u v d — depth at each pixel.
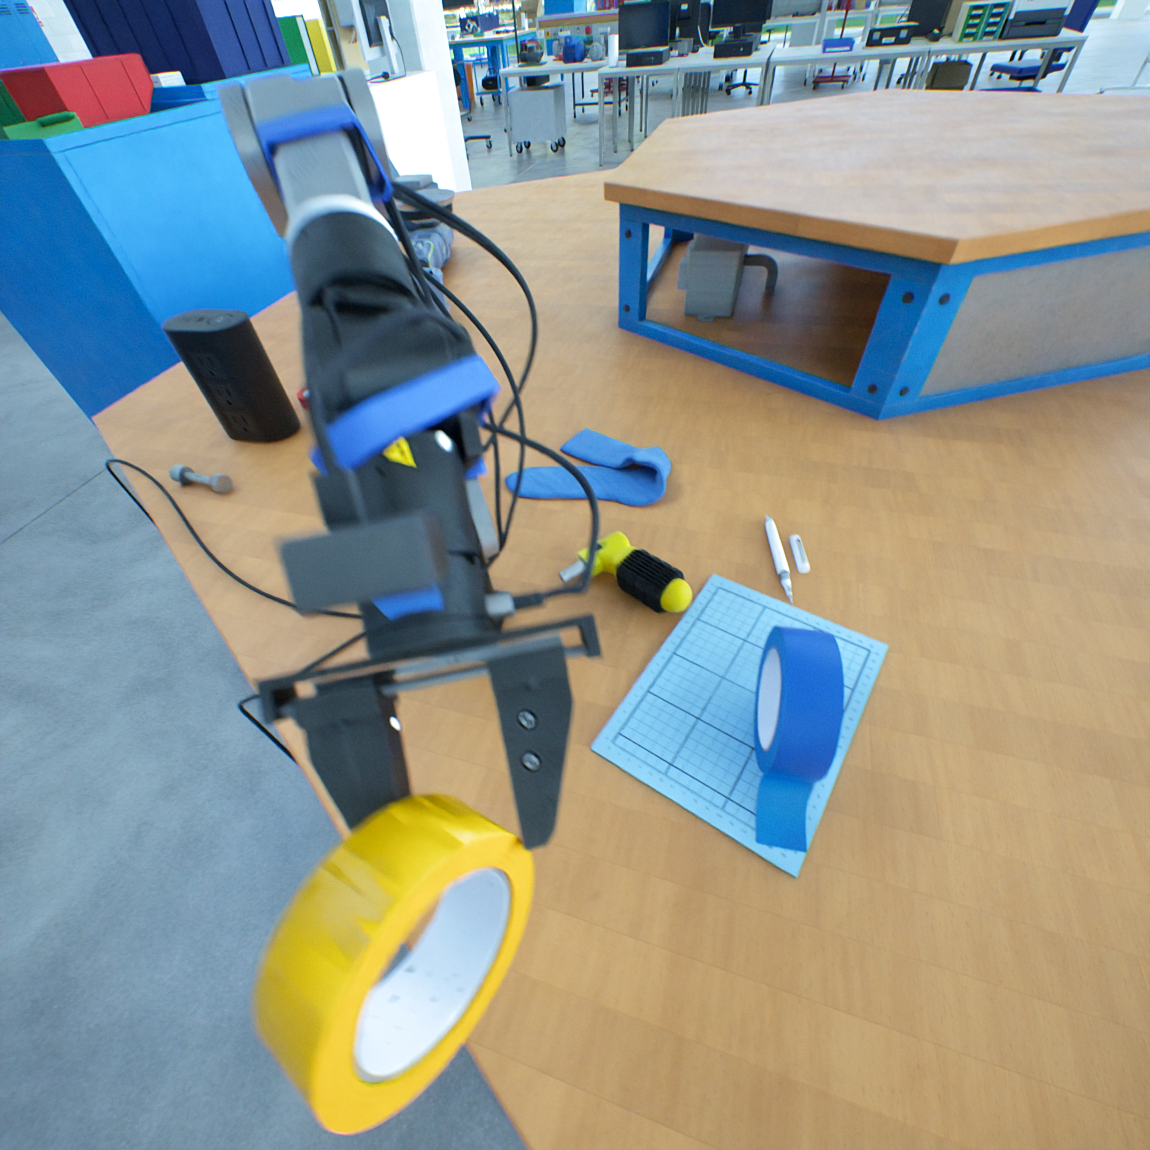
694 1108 0.306
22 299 1.875
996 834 0.388
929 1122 0.296
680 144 0.969
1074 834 0.385
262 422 0.792
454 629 0.222
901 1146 0.291
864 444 0.708
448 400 0.235
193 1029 1.062
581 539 0.628
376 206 0.394
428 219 1.216
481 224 1.525
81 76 1.629
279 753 1.447
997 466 0.659
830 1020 0.327
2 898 1.253
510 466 0.735
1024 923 0.352
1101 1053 0.309
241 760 1.441
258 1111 0.975
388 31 3.414
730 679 0.486
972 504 0.618
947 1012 0.326
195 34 1.902
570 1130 0.304
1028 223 0.572
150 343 1.817
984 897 0.363
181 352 0.728
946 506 0.619
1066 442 0.680
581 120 7.840
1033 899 0.361
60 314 1.865
